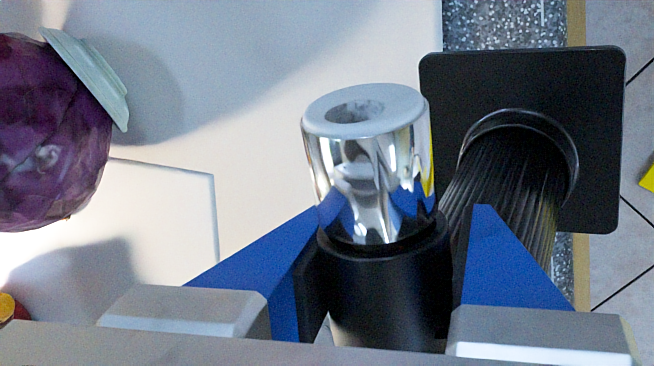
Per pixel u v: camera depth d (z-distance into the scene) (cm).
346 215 10.4
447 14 41.2
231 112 49.4
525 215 19.7
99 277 62.0
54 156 44.8
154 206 55.9
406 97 10.4
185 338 7.9
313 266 11.7
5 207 44.9
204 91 49.6
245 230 53.0
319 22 44.0
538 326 8.3
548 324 8.3
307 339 11.5
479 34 40.8
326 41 44.2
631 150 123.6
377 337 11.2
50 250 63.4
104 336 8.1
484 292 9.8
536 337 8.1
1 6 54.6
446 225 11.3
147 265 58.8
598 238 132.2
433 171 10.7
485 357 7.9
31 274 65.8
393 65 43.0
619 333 8.0
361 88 11.1
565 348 7.8
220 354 7.6
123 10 49.9
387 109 10.0
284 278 10.7
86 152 47.3
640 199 126.2
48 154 44.4
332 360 7.3
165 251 57.3
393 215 10.3
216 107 49.7
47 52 46.6
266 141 49.1
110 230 59.1
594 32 118.8
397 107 10.0
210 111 50.1
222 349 7.7
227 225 53.5
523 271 10.3
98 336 8.1
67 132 45.2
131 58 51.2
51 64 45.9
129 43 50.8
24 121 43.0
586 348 7.8
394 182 10.0
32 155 43.7
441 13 40.6
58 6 52.2
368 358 7.3
